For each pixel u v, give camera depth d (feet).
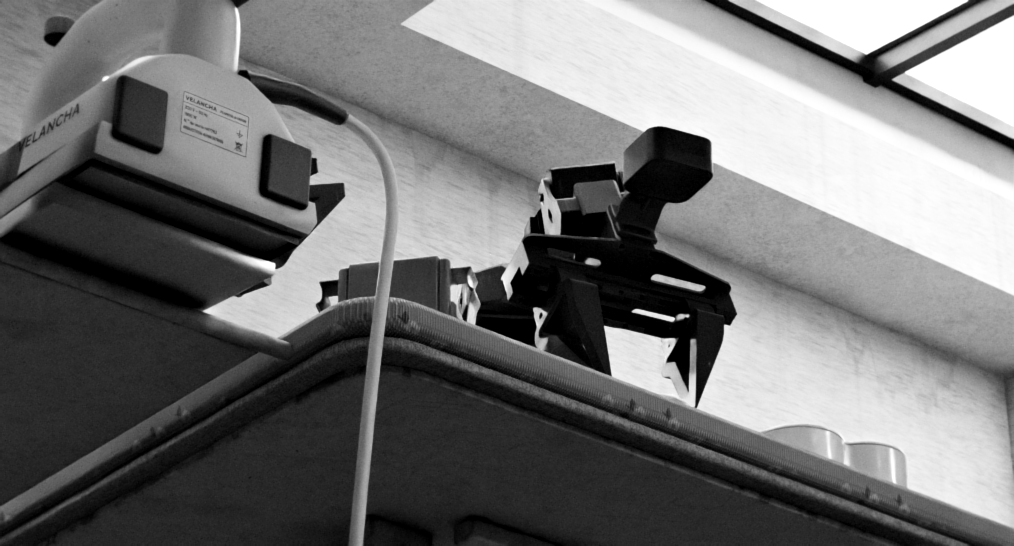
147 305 4.397
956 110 17.396
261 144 4.304
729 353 16.554
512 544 4.987
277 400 4.605
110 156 4.128
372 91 15.264
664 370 6.336
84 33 4.577
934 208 17.042
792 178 16.291
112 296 4.368
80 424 4.758
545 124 15.554
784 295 17.064
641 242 6.325
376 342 4.335
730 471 4.841
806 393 16.856
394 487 4.857
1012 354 17.884
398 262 5.253
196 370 4.593
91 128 4.145
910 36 16.875
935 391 17.639
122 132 4.129
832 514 4.992
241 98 4.308
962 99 17.544
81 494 4.935
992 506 17.570
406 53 14.953
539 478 4.829
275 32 14.780
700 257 16.709
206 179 4.215
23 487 4.967
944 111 17.393
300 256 14.722
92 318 4.442
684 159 6.194
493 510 4.939
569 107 15.409
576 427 4.690
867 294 17.210
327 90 15.253
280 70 15.085
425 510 4.937
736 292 16.796
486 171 15.836
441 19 14.929
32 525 5.034
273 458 4.758
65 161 4.169
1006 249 17.349
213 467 4.786
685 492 4.880
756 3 16.531
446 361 4.505
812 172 16.428
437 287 5.216
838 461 5.207
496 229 15.714
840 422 16.953
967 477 17.521
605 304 6.387
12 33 14.067
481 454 4.748
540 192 6.750
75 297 4.384
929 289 17.160
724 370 16.472
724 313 6.368
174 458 4.786
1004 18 16.428
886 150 16.955
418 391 4.550
